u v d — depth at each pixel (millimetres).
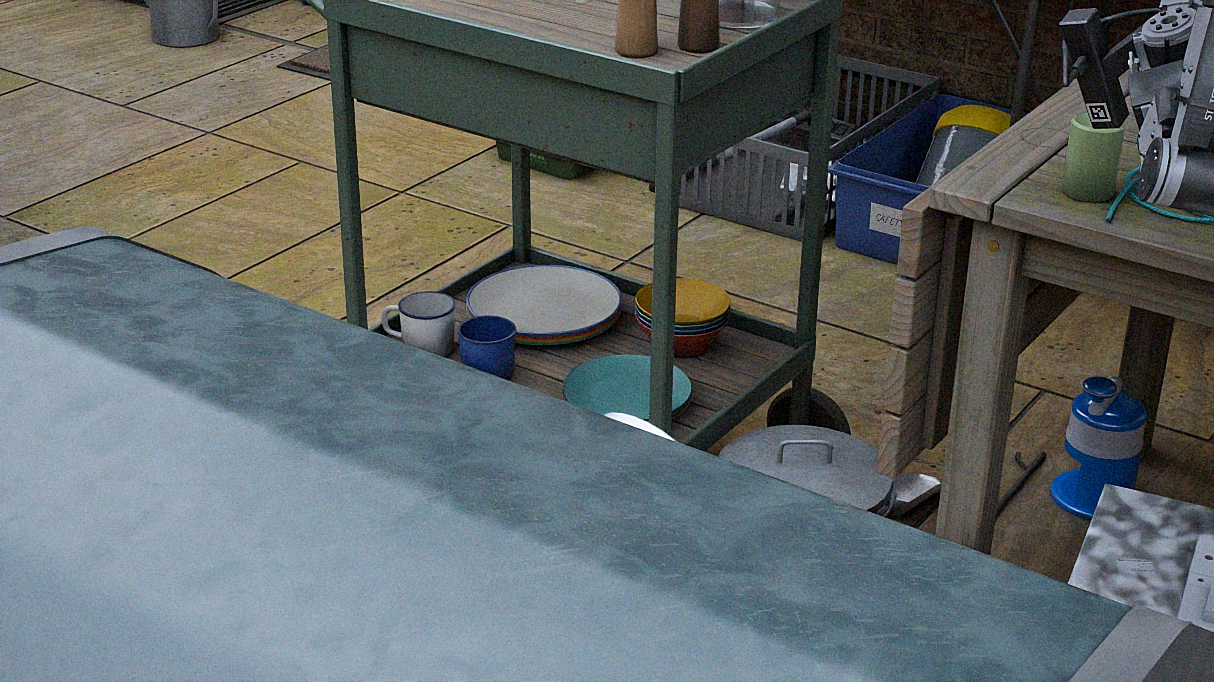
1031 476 2883
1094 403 2663
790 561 736
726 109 2347
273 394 845
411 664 679
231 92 4405
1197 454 2949
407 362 896
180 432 813
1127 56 1717
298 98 4374
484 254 3596
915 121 3841
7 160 4002
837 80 4134
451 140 4142
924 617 703
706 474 807
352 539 742
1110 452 2722
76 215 3742
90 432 817
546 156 3945
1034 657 682
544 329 2752
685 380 2603
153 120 4231
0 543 756
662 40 2335
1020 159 2142
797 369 2709
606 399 2575
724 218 3757
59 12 4949
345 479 776
